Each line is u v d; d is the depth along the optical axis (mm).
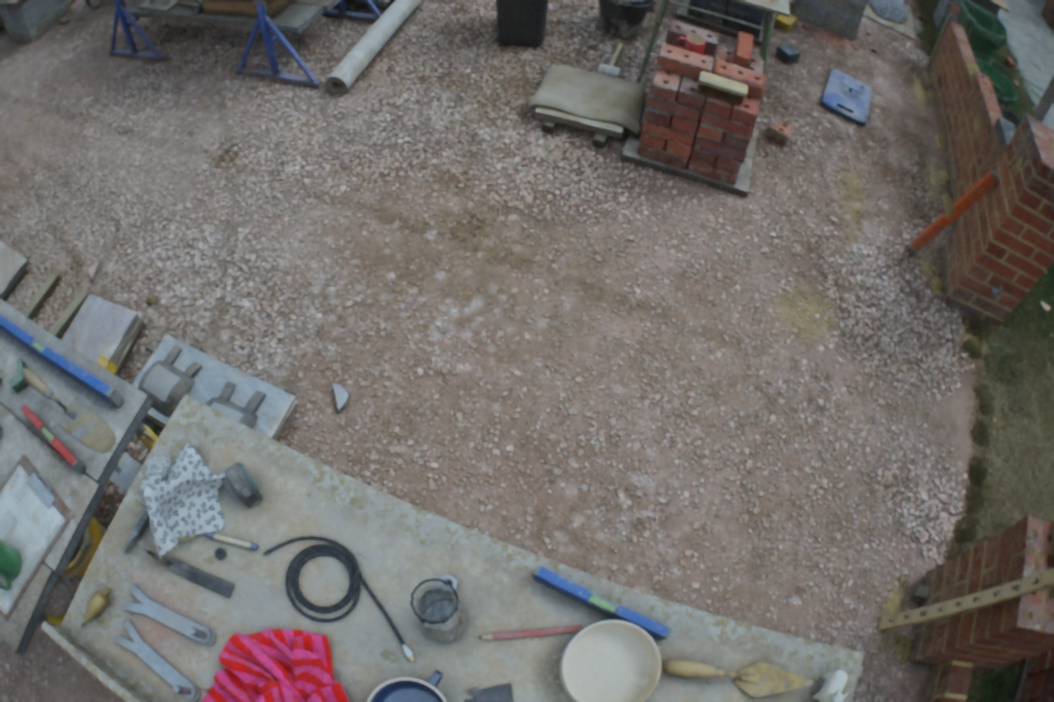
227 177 2702
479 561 1093
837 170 2824
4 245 2394
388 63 3147
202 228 2534
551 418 2126
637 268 2464
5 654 1508
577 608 1051
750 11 3241
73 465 1107
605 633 1018
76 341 2076
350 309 2328
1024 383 2214
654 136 2625
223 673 940
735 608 1785
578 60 3192
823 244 2566
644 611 1047
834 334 2324
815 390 2196
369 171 2713
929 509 1939
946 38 3188
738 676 951
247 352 2226
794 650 996
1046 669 1399
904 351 2296
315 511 1129
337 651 992
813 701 939
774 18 3525
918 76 3419
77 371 1213
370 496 1151
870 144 2968
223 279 2397
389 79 3065
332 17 3425
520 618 1040
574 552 1888
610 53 3235
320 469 1174
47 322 2262
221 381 2043
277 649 973
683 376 2219
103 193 2661
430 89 3030
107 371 1277
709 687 968
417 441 2072
